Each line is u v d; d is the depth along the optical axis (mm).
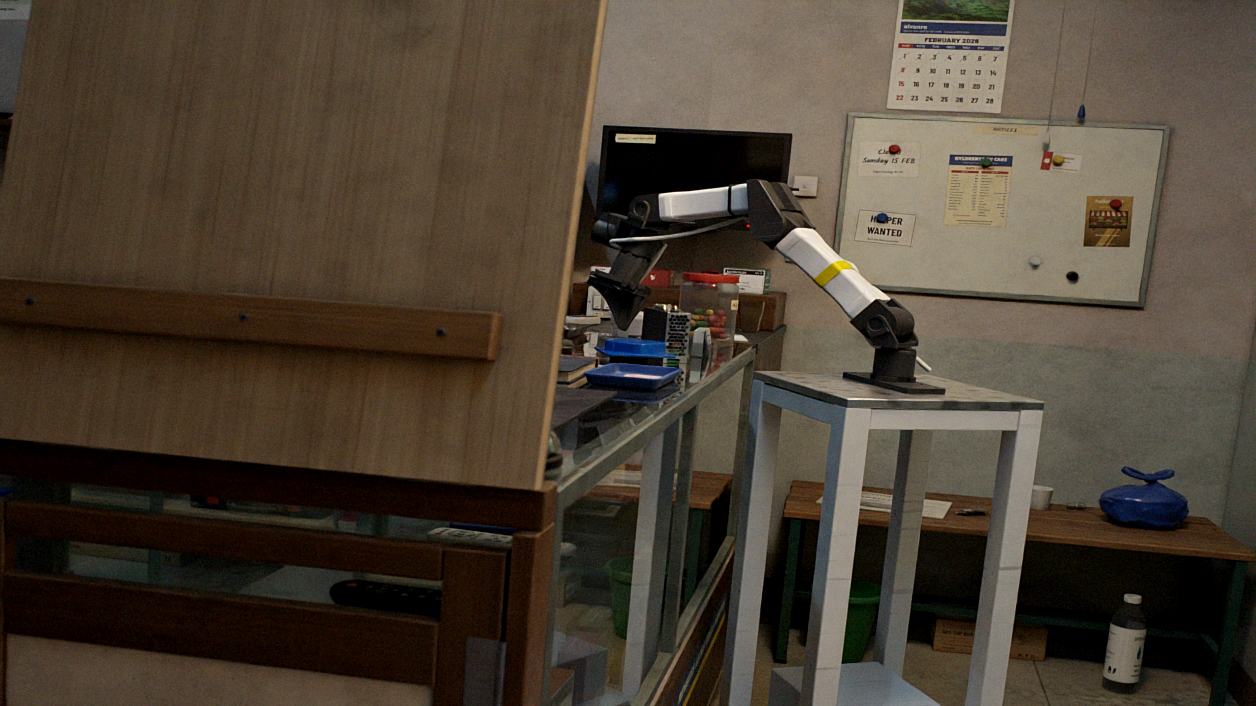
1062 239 2978
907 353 1843
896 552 2079
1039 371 3041
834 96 3046
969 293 3031
